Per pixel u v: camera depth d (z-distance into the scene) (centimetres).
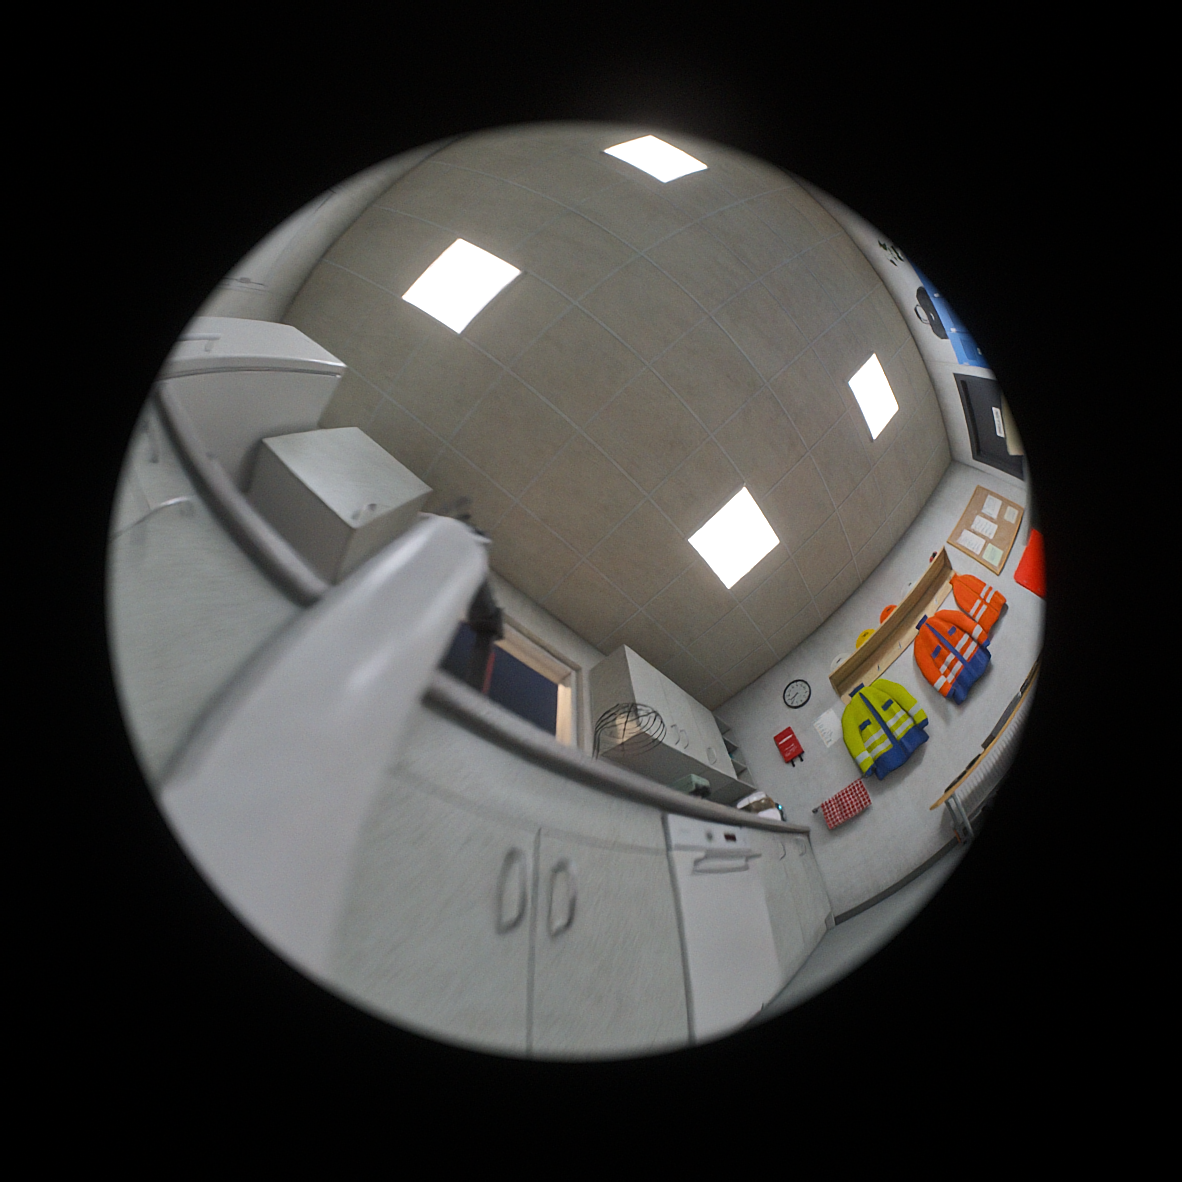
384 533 125.7
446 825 32.9
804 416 155.2
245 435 60.5
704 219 85.5
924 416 129.1
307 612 11.8
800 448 166.9
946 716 91.2
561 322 135.6
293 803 7.7
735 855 58.6
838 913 66.1
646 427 167.8
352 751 12.7
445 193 68.7
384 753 15.7
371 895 17.9
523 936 24.3
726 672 264.3
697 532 196.3
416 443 168.6
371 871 20.5
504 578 216.3
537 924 27.1
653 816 63.4
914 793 84.1
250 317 66.5
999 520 76.2
